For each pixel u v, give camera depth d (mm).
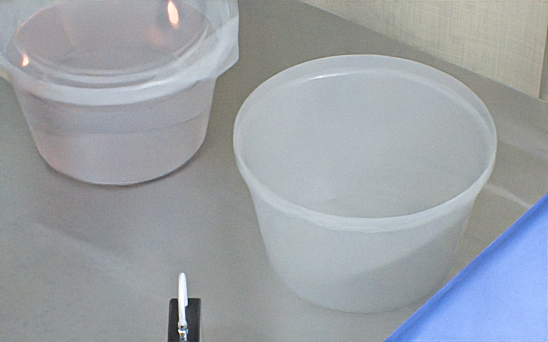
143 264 698
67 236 712
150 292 684
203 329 667
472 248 706
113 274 693
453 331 553
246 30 836
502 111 783
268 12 849
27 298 681
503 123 775
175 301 630
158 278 691
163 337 663
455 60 955
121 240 710
